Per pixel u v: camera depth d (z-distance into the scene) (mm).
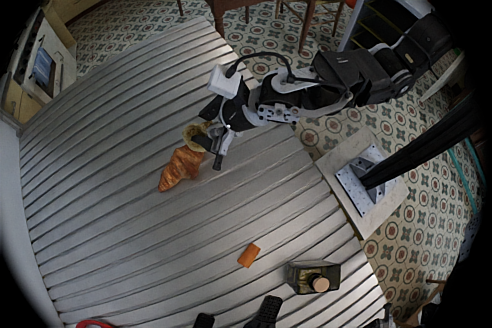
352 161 810
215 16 964
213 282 448
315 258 458
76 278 449
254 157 549
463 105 259
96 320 400
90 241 486
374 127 1384
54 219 490
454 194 1191
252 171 526
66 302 409
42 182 533
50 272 436
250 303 430
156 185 520
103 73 644
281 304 418
